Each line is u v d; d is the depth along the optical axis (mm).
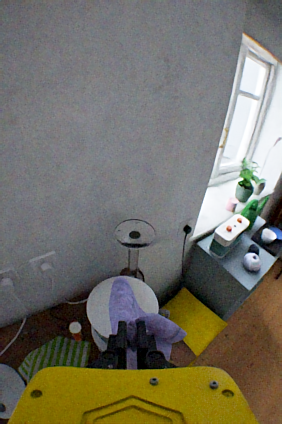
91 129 401
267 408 851
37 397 54
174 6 300
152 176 598
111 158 476
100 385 67
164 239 857
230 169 1562
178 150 599
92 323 383
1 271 440
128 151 494
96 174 477
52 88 301
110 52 316
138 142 496
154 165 577
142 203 641
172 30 344
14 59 225
